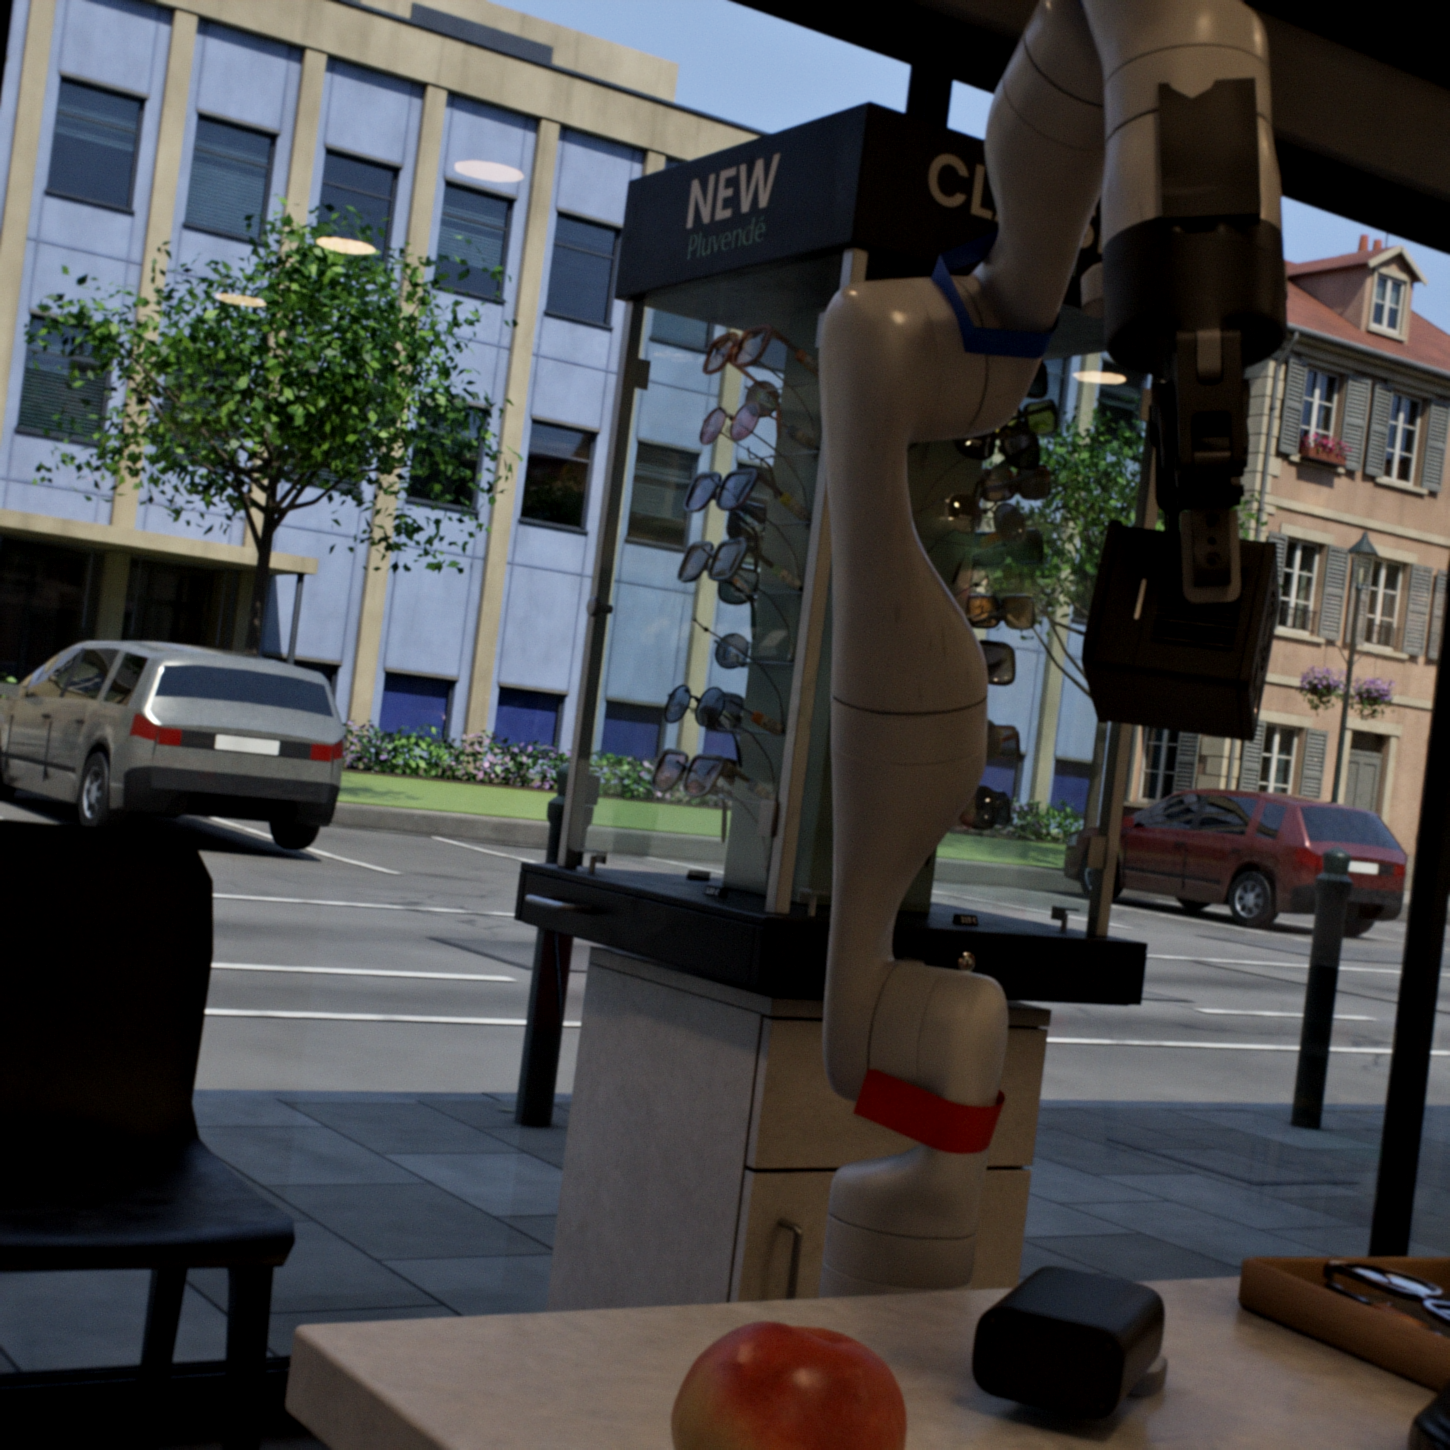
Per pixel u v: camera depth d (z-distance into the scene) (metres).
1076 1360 0.898
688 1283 2.440
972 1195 1.269
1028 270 1.100
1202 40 0.872
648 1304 2.506
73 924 2.577
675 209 2.628
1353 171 4.007
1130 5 0.886
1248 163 0.855
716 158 2.559
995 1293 1.140
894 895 1.258
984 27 3.496
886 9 3.397
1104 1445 0.892
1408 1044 4.255
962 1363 0.994
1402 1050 4.272
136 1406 2.587
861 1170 1.277
